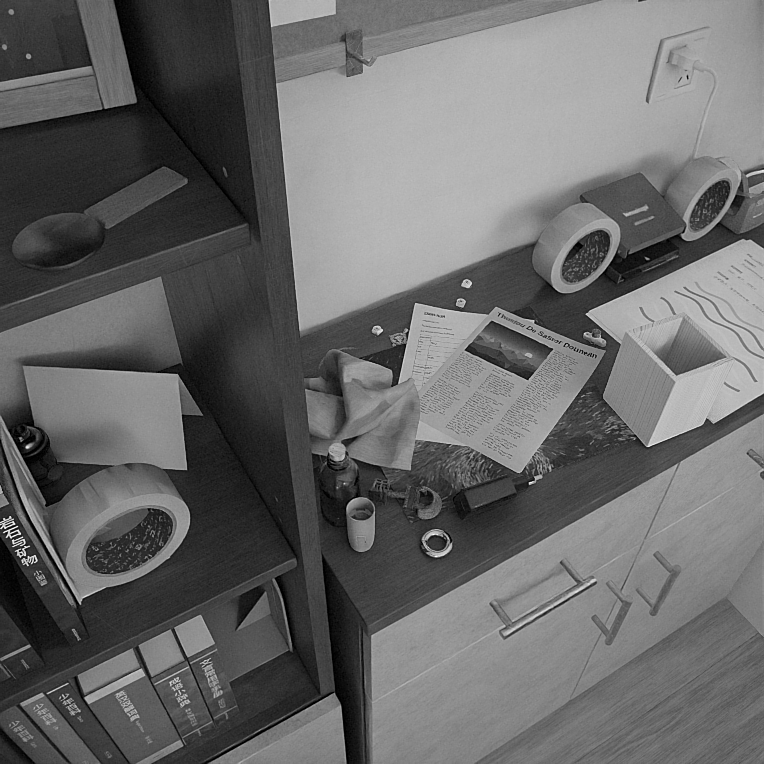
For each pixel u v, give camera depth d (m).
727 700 1.443
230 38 0.373
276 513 0.732
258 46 0.375
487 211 1.027
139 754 0.848
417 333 0.965
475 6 0.798
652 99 1.040
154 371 0.874
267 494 0.735
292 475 0.615
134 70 0.567
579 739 1.397
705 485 0.983
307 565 0.716
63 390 0.749
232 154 0.438
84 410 0.758
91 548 0.686
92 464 0.786
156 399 0.747
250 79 0.384
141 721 0.802
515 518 0.792
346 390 0.815
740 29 1.055
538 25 0.872
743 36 1.068
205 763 0.886
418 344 0.953
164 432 0.763
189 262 0.448
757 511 1.212
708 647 1.513
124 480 0.642
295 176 0.835
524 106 0.941
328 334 0.969
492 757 1.377
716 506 1.071
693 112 1.119
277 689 0.937
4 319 0.409
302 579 0.745
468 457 0.839
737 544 1.283
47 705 0.698
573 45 0.918
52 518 0.644
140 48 0.528
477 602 0.827
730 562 1.342
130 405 0.752
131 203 0.458
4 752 0.666
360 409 0.808
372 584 0.742
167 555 0.705
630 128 1.069
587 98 0.988
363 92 0.811
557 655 1.135
